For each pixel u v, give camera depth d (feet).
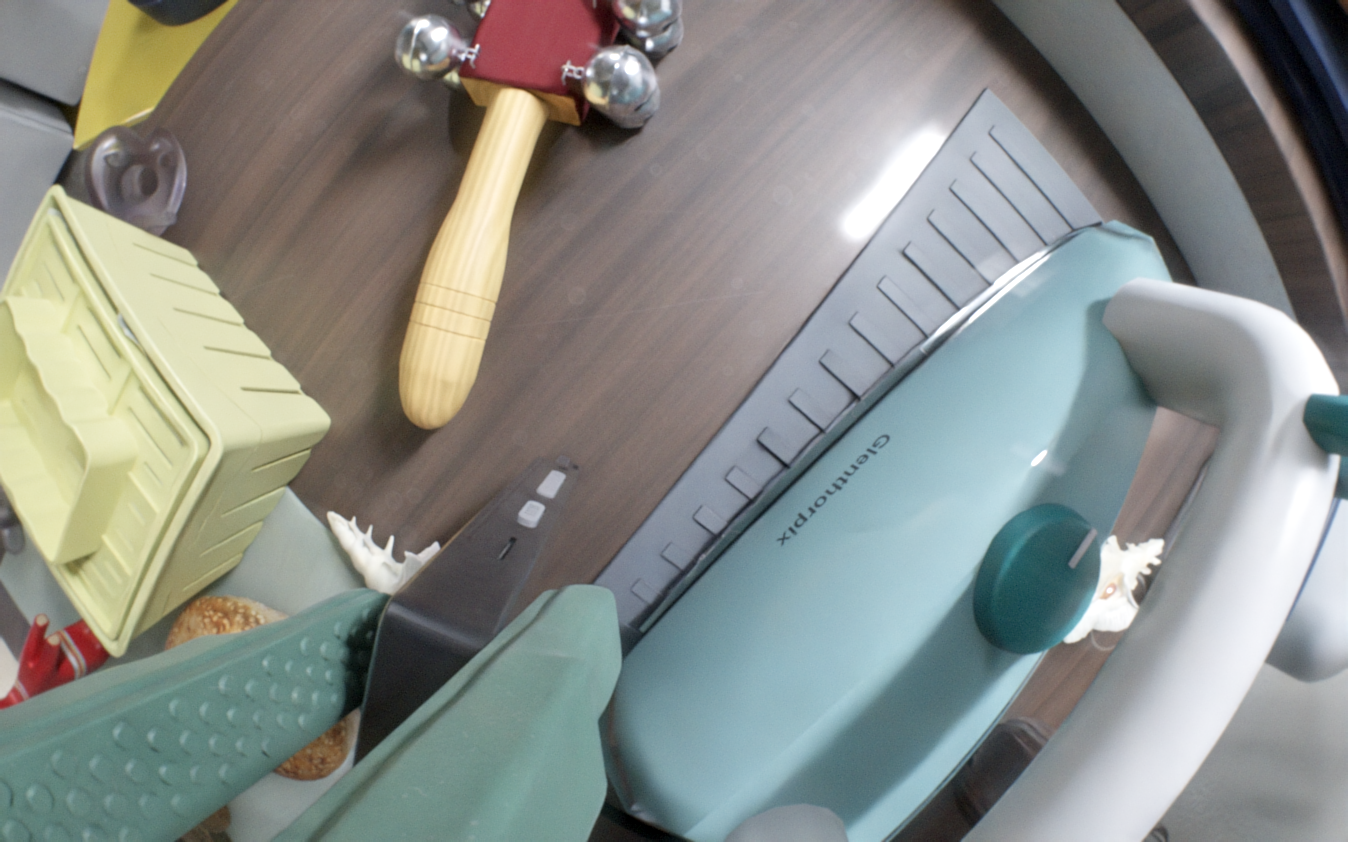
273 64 0.558
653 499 0.643
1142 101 0.505
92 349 0.367
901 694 0.400
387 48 0.566
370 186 0.589
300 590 0.642
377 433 0.624
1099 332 0.418
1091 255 0.501
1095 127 0.604
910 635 0.394
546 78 0.470
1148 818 0.177
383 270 0.602
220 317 0.541
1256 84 0.329
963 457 0.434
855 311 0.616
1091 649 0.700
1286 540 0.179
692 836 0.411
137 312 0.374
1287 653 0.382
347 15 0.556
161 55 0.931
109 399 0.364
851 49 0.587
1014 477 0.398
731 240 0.612
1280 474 0.192
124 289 0.374
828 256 0.618
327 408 0.618
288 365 0.610
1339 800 0.246
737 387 0.632
